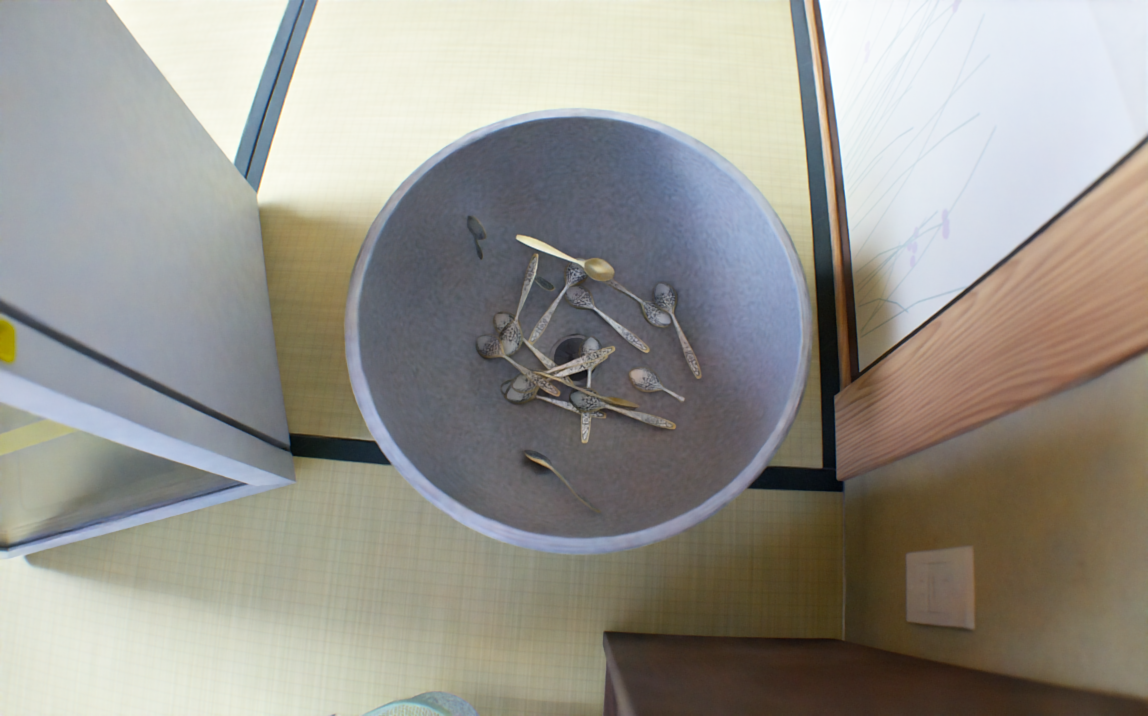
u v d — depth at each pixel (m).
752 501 0.856
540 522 0.738
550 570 0.833
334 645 0.805
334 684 0.791
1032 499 0.458
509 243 0.884
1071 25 0.423
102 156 0.546
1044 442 0.450
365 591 0.825
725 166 0.730
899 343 0.739
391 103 1.044
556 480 0.821
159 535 0.844
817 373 0.906
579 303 0.888
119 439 0.535
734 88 1.047
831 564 0.830
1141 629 0.328
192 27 1.113
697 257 0.859
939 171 0.651
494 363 0.873
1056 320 0.427
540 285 0.864
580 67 1.061
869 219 0.845
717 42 1.077
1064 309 0.418
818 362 0.910
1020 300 0.473
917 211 0.704
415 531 0.848
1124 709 0.281
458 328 0.869
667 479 0.792
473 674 0.796
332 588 0.826
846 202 0.933
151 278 0.599
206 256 0.743
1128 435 0.361
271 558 0.837
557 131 0.766
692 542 0.842
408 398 0.781
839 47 0.962
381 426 0.646
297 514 0.854
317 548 0.841
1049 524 0.434
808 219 0.976
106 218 0.536
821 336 0.921
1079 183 0.427
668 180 0.815
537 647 0.805
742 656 0.590
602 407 0.850
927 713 0.317
